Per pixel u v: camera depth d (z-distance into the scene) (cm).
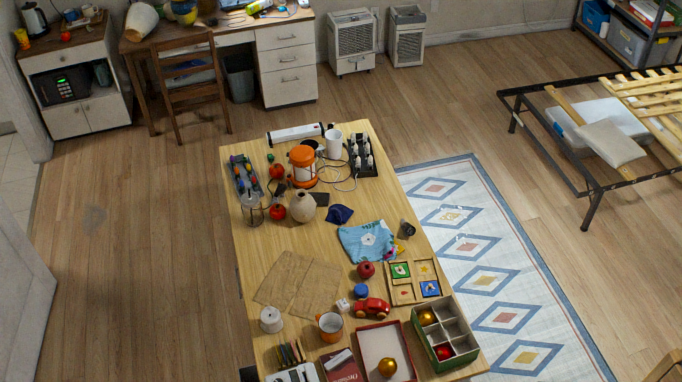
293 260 204.2
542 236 305.3
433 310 181.5
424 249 207.2
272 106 383.5
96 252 301.3
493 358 251.4
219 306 275.7
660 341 252.6
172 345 259.2
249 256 206.1
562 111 364.3
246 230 215.4
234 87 388.0
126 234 311.1
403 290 193.3
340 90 410.3
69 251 301.8
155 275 289.8
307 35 351.0
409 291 193.0
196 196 332.7
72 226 315.9
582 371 243.7
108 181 343.8
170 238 308.7
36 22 322.9
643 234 303.8
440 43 456.9
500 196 327.9
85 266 294.0
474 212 318.9
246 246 209.6
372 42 404.4
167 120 388.8
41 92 340.7
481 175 341.3
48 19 346.3
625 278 281.9
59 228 314.7
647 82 353.1
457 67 431.9
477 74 424.5
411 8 415.3
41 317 260.4
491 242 302.5
